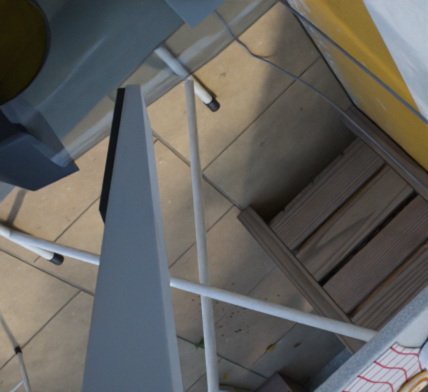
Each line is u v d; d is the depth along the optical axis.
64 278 2.183
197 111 2.044
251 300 1.574
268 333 3.073
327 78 2.255
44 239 1.867
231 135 2.181
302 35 2.077
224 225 2.439
